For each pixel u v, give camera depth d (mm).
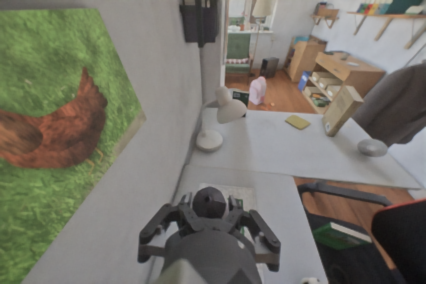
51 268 188
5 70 125
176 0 519
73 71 179
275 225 568
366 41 1948
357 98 777
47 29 152
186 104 749
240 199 641
